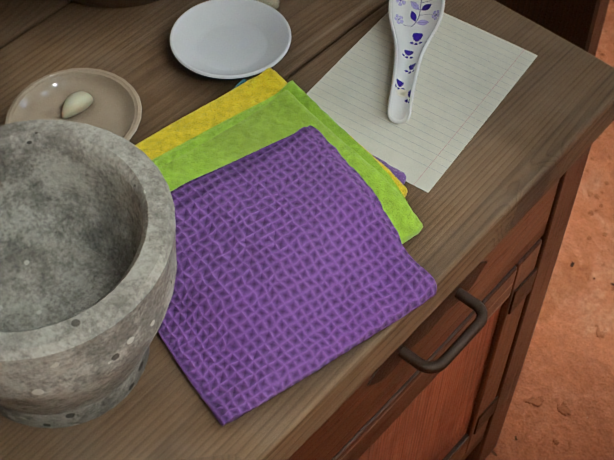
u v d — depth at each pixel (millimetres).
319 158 738
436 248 740
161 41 865
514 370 1163
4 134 633
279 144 745
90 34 870
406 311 698
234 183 722
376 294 696
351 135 803
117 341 571
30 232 678
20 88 829
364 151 756
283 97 785
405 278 704
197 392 665
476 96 833
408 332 730
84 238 680
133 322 572
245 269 686
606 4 983
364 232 711
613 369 1407
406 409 926
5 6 892
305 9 893
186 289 687
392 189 737
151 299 578
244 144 760
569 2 985
